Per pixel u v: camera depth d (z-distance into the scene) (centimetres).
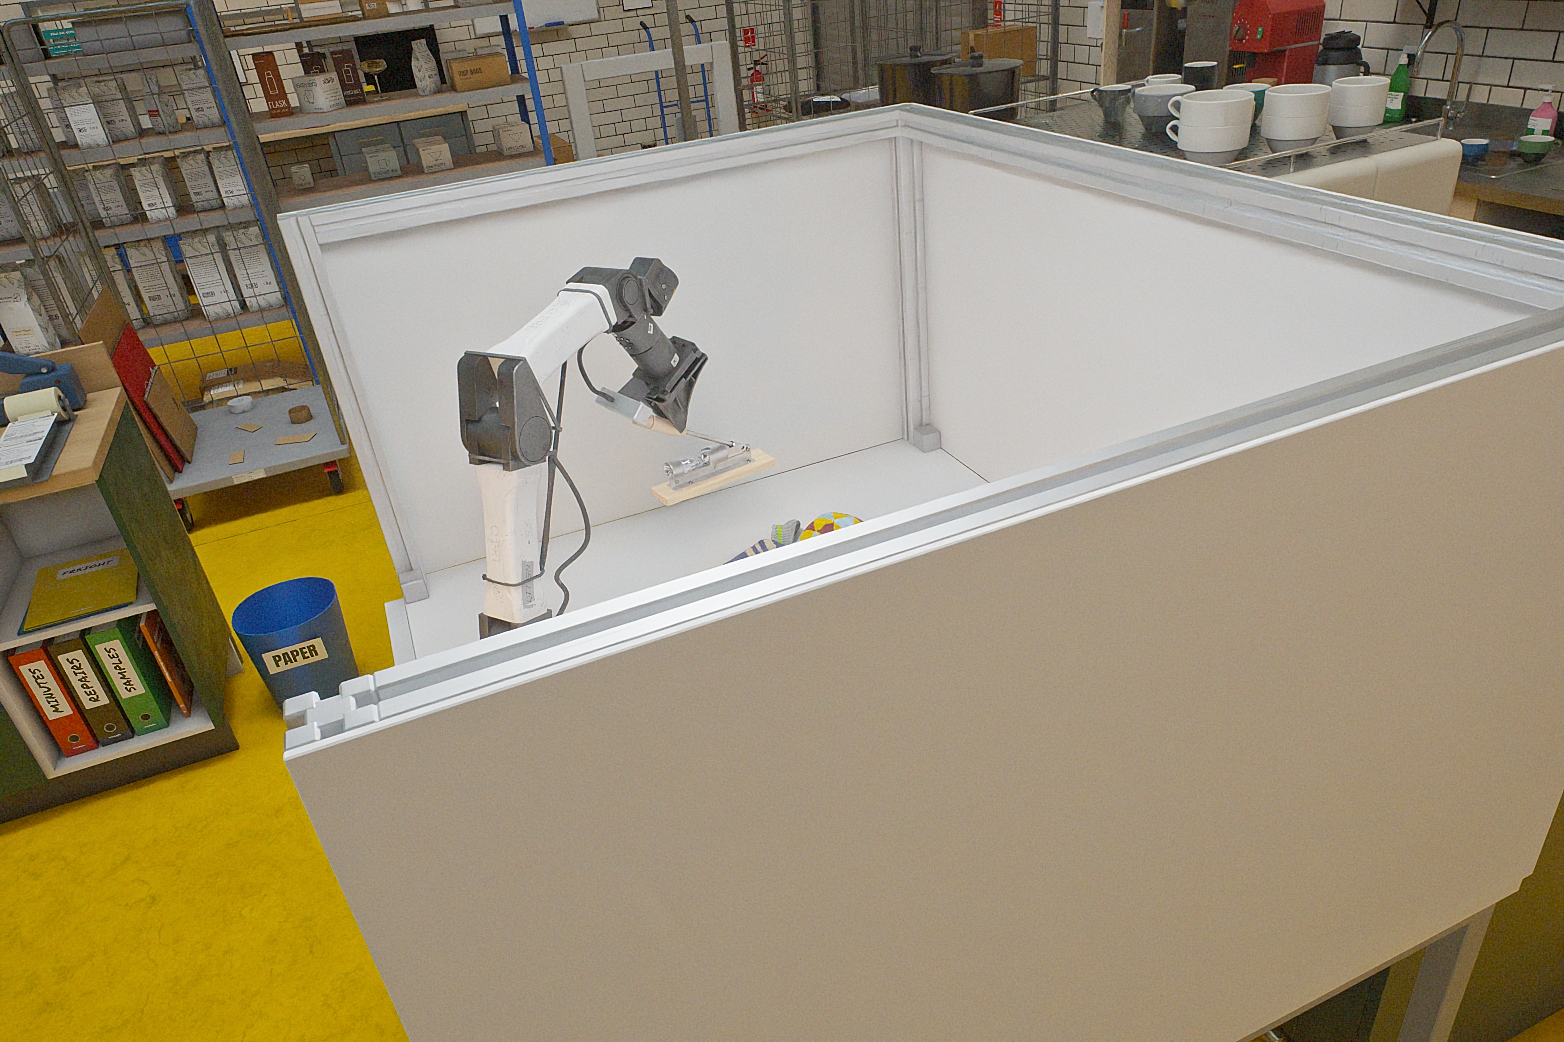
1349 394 66.8
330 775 46.2
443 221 152.4
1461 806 91.5
